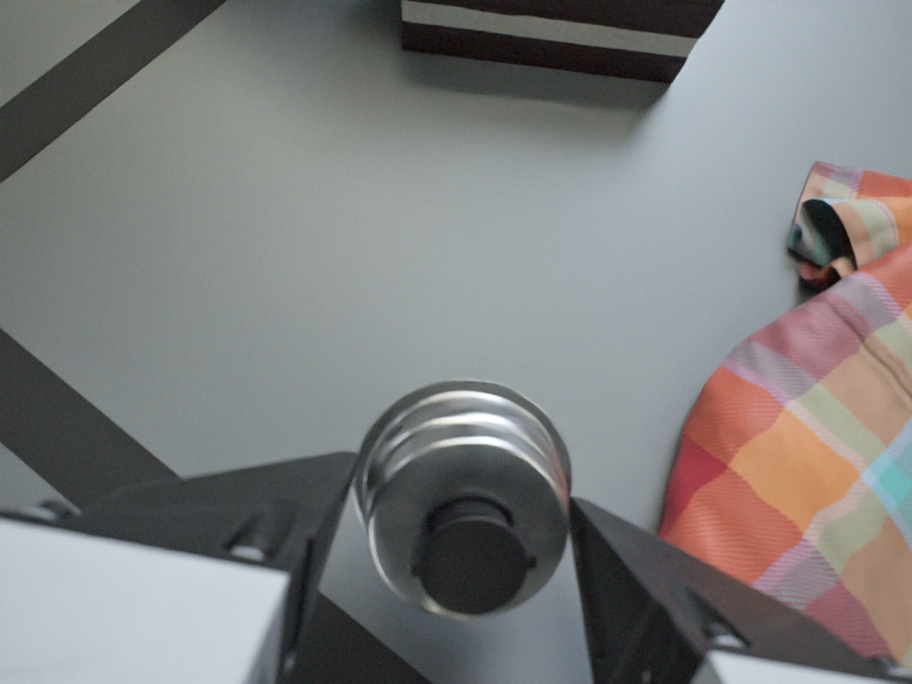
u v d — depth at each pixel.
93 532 0.065
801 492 0.147
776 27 0.234
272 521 0.083
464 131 0.205
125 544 0.064
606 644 0.097
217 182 0.191
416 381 0.177
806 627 0.083
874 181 0.213
